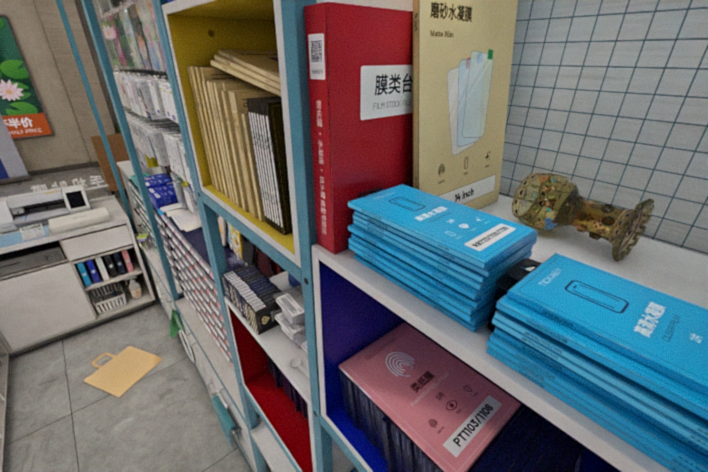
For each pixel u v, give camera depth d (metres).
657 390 0.221
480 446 0.497
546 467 0.478
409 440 0.512
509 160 0.689
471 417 0.537
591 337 0.255
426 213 0.391
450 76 0.473
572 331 0.262
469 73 0.499
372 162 0.463
